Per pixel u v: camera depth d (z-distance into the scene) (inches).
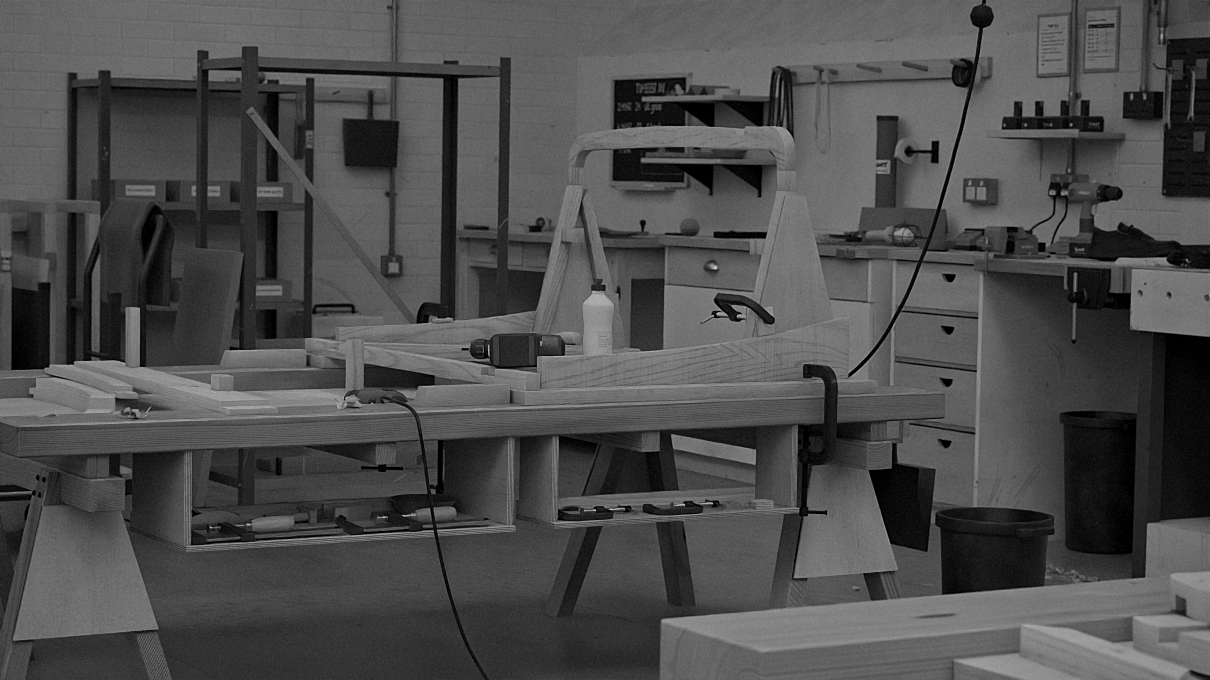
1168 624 109.66
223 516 203.64
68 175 406.52
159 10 413.77
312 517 207.34
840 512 230.94
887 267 344.96
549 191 452.48
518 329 257.11
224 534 200.43
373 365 246.43
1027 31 348.23
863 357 345.32
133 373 222.52
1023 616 113.22
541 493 211.85
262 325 426.47
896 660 107.73
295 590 273.15
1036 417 318.53
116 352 293.82
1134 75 330.10
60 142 406.89
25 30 402.82
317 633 248.37
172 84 398.44
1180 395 291.59
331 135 430.54
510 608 264.39
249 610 260.45
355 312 432.08
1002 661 108.89
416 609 262.79
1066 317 319.93
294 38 425.99
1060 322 319.49
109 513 196.47
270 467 315.01
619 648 243.40
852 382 225.78
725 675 106.53
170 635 245.94
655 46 433.74
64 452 188.66
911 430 334.55
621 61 440.52
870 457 225.61
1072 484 311.16
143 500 201.68
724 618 111.35
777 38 402.59
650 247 396.52
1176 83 322.61
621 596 273.05
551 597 261.54
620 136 249.30
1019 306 315.99
